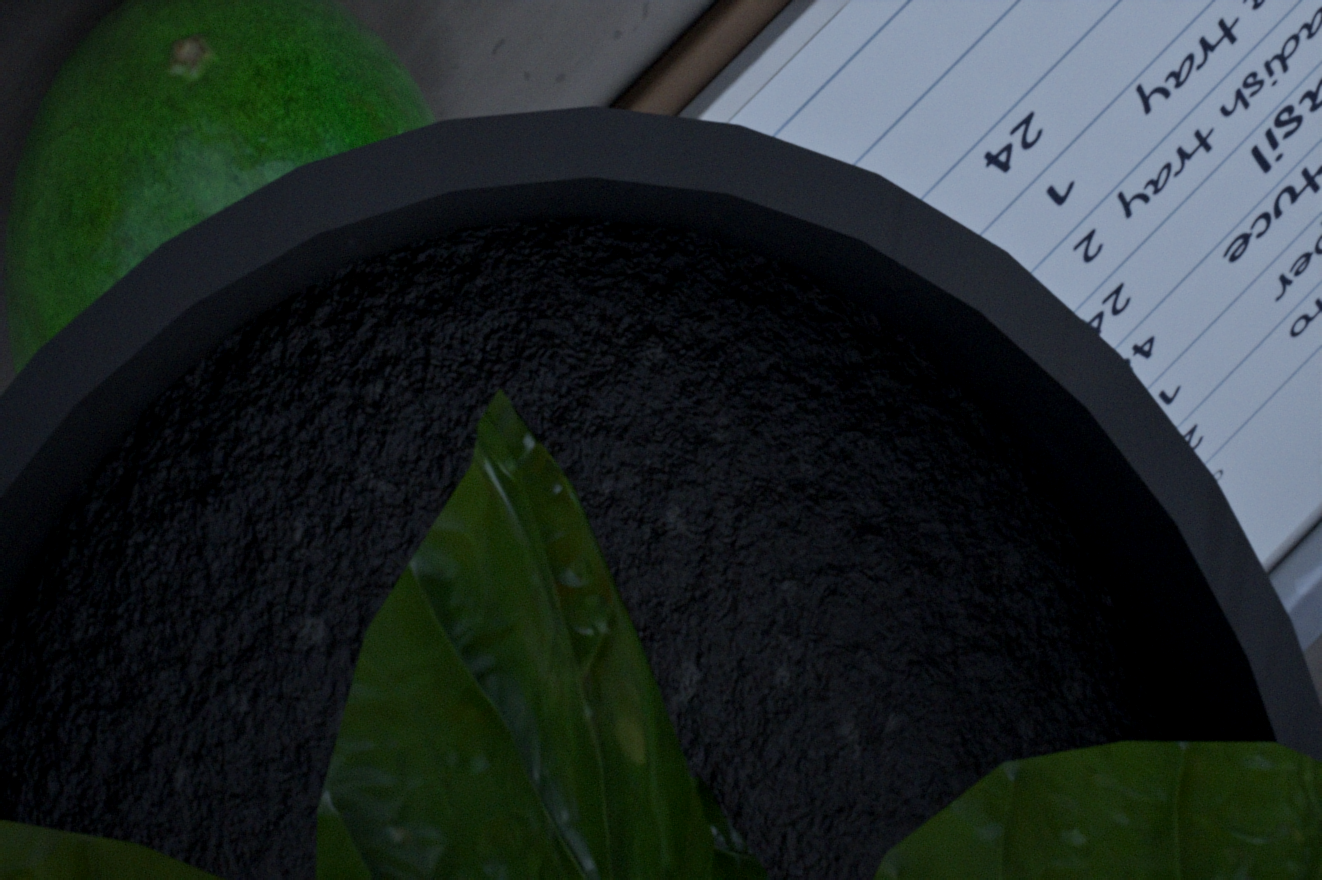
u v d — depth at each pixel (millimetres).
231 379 136
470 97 315
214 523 134
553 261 139
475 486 86
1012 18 351
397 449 135
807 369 140
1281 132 404
